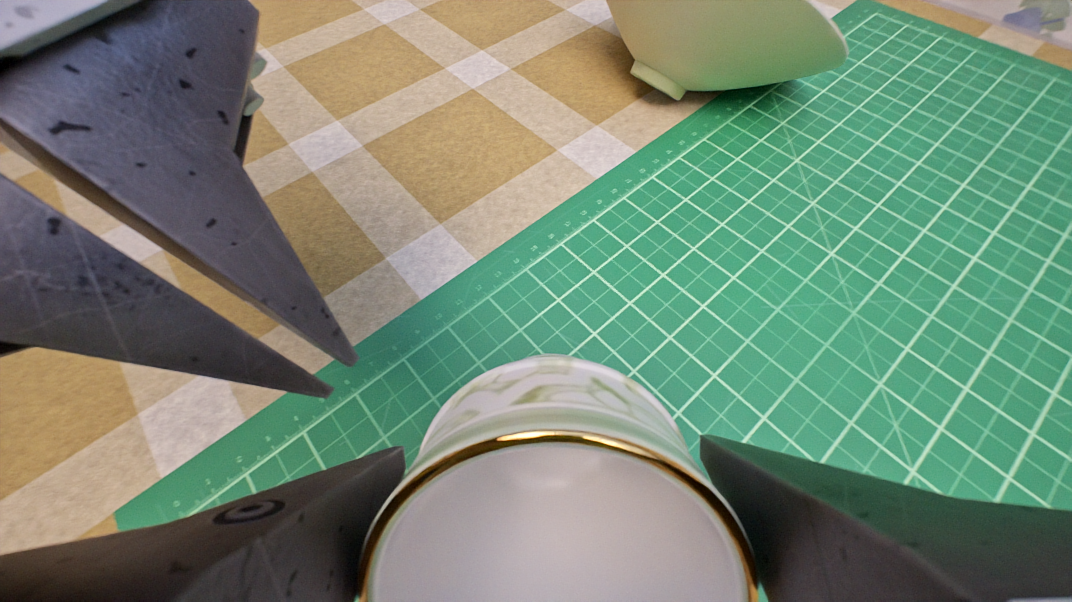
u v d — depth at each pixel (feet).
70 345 0.178
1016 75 0.920
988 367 0.580
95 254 0.181
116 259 0.186
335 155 0.861
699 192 0.766
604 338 0.619
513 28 1.101
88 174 0.177
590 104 0.925
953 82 0.914
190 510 0.514
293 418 0.570
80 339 0.180
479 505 0.374
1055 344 0.594
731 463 0.249
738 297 0.649
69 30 0.173
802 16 0.597
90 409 0.595
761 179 0.778
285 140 0.890
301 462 0.540
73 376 0.622
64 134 0.171
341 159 0.854
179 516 0.511
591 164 0.826
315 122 0.919
